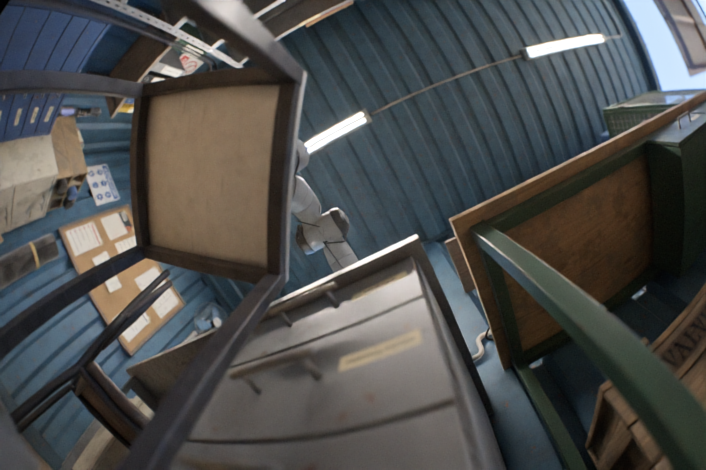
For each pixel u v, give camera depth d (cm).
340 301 42.7
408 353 24.0
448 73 175.4
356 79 177.5
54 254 76.2
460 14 155.0
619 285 65.4
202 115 35.6
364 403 20.3
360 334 31.0
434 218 216.3
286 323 42.3
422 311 29.3
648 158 46.3
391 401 19.3
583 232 59.4
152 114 34.7
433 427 15.2
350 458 15.3
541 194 54.9
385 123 190.0
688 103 38.9
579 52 153.1
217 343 24.4
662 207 47.0
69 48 26.2
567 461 34.5
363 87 179.8
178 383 17.6
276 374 30.6
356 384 23.1
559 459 39.1
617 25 127.6
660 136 40.4
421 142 193.8
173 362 59.8
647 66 135.4
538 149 190.8
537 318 68.9
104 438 44.9
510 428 56.1
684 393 7.4
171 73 105.6
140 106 31.7
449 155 196.6
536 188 56.0
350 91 182.0
